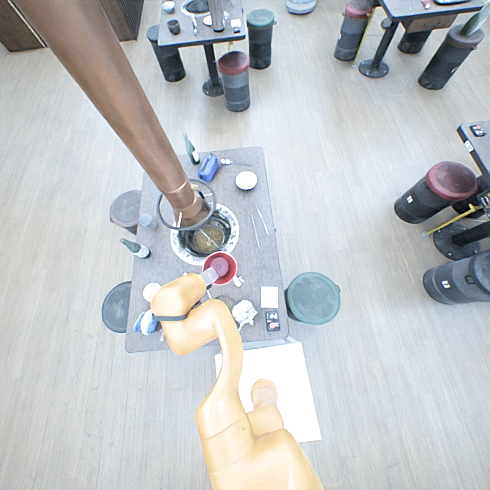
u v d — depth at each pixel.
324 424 1.377
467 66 2.496
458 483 1.244
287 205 1.968
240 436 0.309
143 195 1.221
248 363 0.919
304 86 2.529
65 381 1.550
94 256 1.892
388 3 1.777
